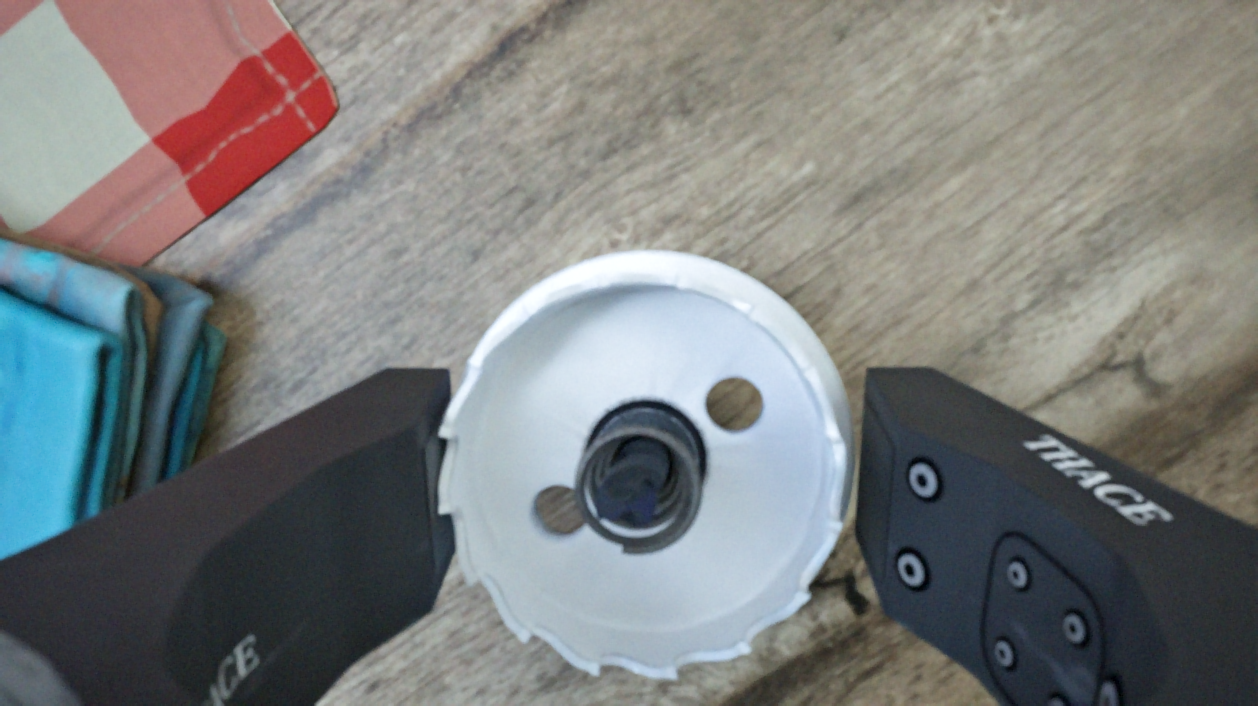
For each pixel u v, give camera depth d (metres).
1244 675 0.069
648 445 0.126
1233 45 0.148
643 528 0.119
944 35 0.152
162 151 0.163
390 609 0.116
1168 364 0.151
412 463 0.115
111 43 0.163
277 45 0.160
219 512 0.094
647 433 0.110
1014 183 0.152
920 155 0.153
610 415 0.134
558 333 0.134
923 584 0.114
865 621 0.158
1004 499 0.101
